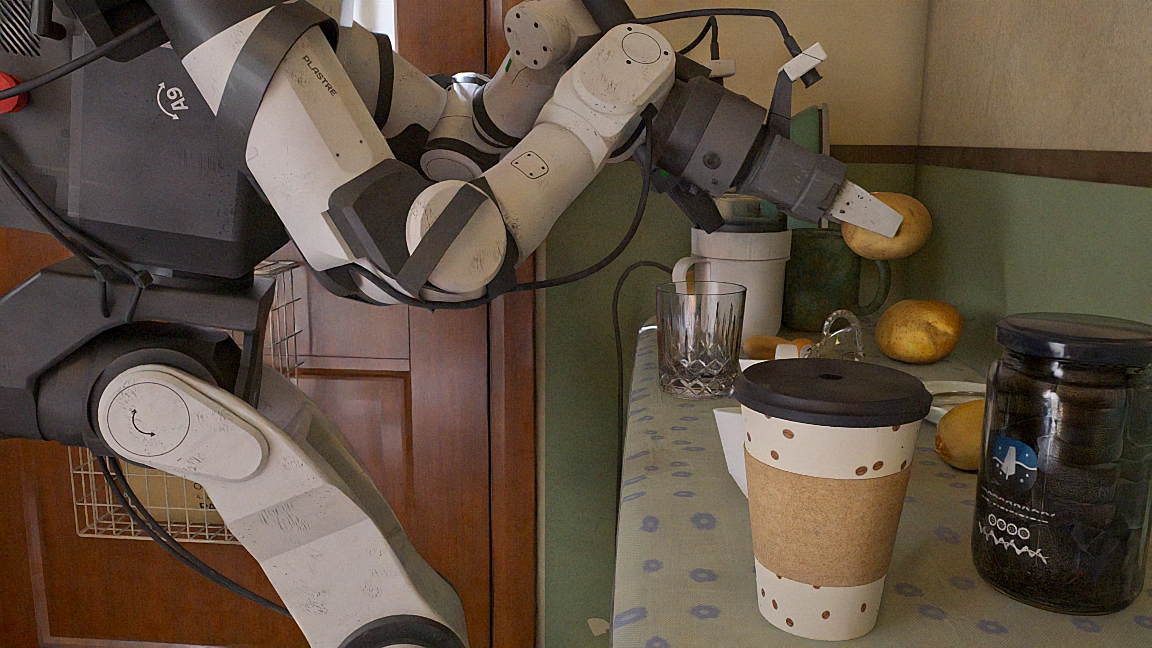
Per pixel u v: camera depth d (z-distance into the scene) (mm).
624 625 426
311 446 852
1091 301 751
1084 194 768
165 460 787
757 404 387
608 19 884
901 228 787
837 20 1254
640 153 921
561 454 1410
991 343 972
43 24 662
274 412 950
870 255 812
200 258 761
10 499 1518
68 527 1527
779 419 382
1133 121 693
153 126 709
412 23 1310
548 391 1393
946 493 571
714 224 926
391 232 613
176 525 1428
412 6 1305
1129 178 695
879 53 1257
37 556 1541
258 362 868
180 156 720
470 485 1436
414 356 1404
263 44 575
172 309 786
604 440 1399
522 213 702
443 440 1426
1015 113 924
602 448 1402
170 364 801
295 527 845
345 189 604
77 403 791
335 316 1404
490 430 1433
